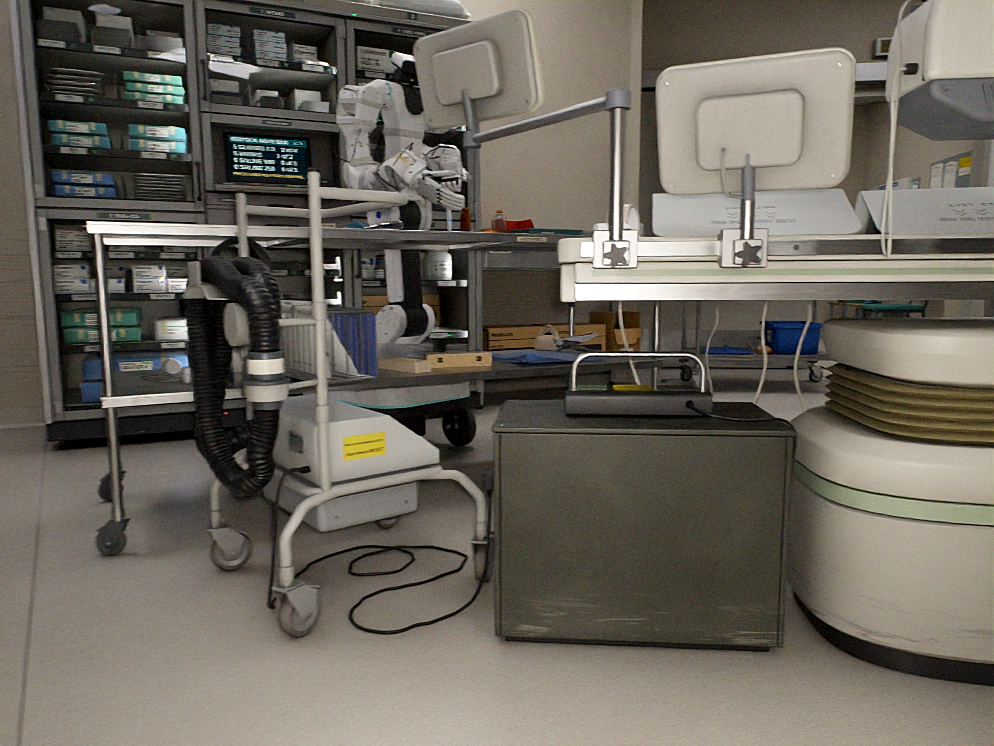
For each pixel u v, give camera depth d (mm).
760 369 5880
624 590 1402
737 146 1113
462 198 2398
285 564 1436
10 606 1631
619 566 1397
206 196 3248
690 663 1373
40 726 1188
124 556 1927
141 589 1718
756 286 1302
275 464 1724
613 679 1319
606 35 4809
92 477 2714
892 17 5570
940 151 6792
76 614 1590
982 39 1008
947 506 1258
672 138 1166
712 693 1273
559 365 2512
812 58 1043
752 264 1153
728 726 1178
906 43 1093
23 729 1181
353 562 1868
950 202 1374
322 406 1463
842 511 1360
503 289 4712
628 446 1366
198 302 1603
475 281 3839
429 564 1861
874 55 5598
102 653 1422
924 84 1050
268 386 1306
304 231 2046
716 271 1241
